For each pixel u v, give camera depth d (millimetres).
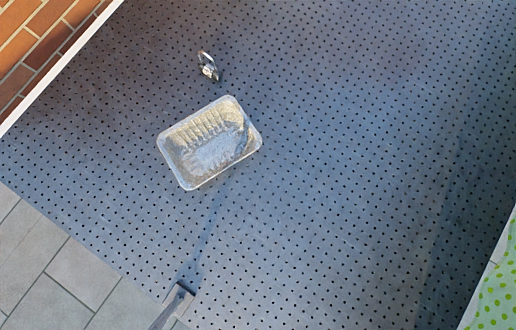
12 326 1302
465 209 628
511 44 715
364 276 599
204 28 729
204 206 632
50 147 663
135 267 605
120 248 614
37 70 944
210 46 717
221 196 637
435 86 691
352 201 633
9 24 789
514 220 614
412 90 689
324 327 578
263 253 610
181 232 620
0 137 672
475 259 605
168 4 745
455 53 710
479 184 639
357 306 587
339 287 595
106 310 1316
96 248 614
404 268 602
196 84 695
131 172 649
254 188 640
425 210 628
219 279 599
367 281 604
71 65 708
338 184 641
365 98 685
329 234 618
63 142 665
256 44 718
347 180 643
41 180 646
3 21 770
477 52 710
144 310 1315
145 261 608
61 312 1315
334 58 708
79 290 1335
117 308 1317
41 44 904
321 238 616
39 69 948
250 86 694
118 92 692
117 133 669
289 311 585
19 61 875
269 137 665
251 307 587
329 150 658
